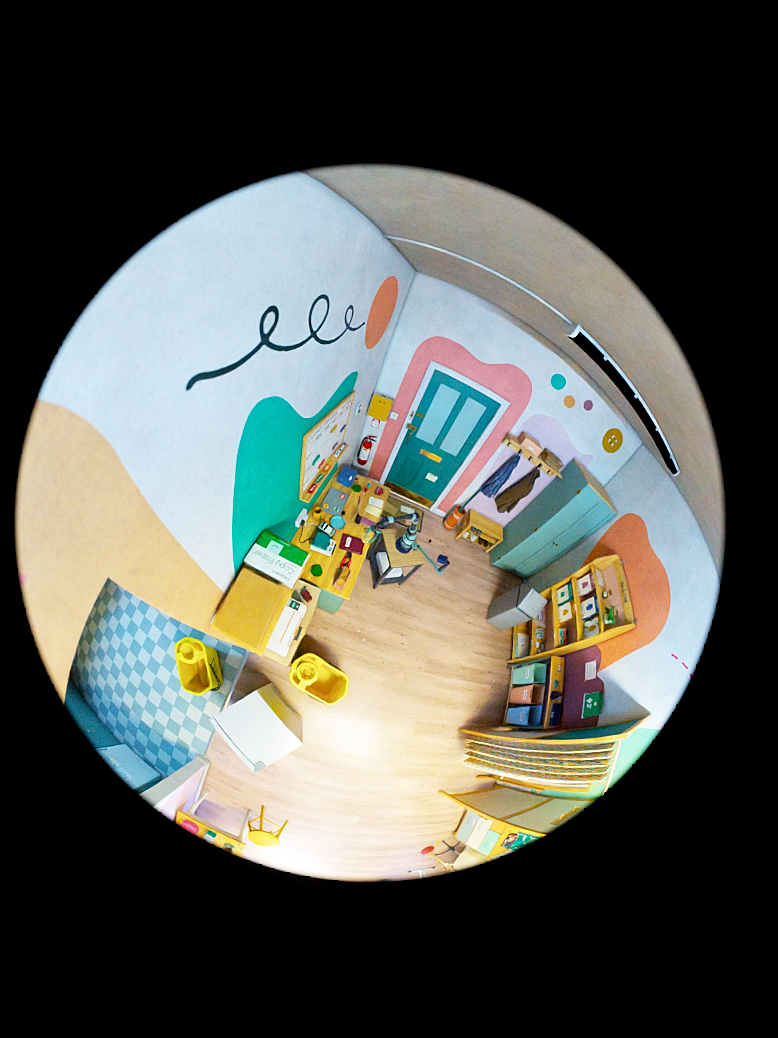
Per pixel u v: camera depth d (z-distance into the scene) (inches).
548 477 99.76
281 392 31.98
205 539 28.52
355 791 50.22
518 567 127.06
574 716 48.47
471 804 36.89
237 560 41.65
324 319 29.92
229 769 42.47
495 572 133.19
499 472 105.47
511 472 102.16
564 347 47.66
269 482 43.39
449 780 57.14
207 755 42.74
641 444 57.43
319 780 50.94
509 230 7.17
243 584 40.18
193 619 29.81
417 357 82.11
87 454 7.17
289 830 28.88
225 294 11.42
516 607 93.04
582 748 22.19
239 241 7.19
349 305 33.76
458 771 60.46
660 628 29.78
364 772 57.00
